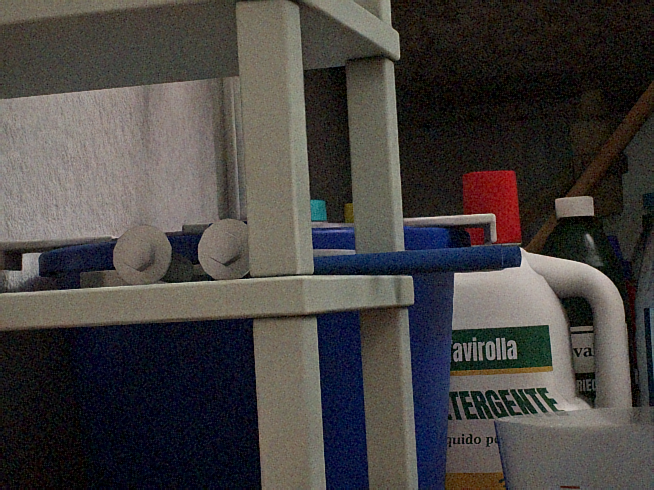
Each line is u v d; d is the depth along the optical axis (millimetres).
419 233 923
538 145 2188
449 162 2094
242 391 883
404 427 795
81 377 964
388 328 798
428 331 959
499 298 1285
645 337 1296
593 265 1403
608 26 1671
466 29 1695
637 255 2216
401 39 1720
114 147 1211
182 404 892
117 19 662
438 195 2097
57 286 1004
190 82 1389
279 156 629
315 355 639
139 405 909
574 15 1660
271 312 625
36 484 1044
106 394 932
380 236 800
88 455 978
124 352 911
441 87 1852
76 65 779
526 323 1278
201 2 637
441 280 977
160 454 904
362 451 910
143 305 640
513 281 1287
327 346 892
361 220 803
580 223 1422
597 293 1290
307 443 623
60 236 1106
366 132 803
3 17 660
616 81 1886
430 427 969
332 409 896
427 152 2102
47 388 1069
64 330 1002
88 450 975
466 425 1286
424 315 952
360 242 803
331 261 744
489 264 724
